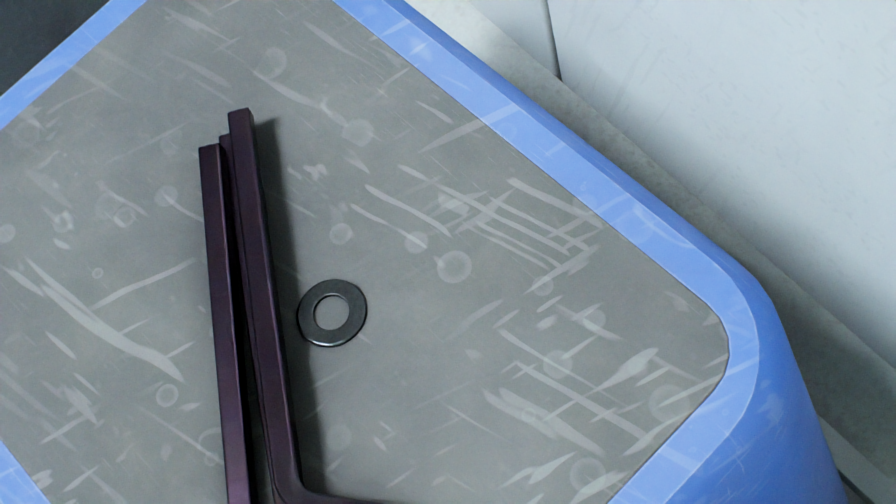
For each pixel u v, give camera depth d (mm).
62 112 491
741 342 403
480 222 437
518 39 689
